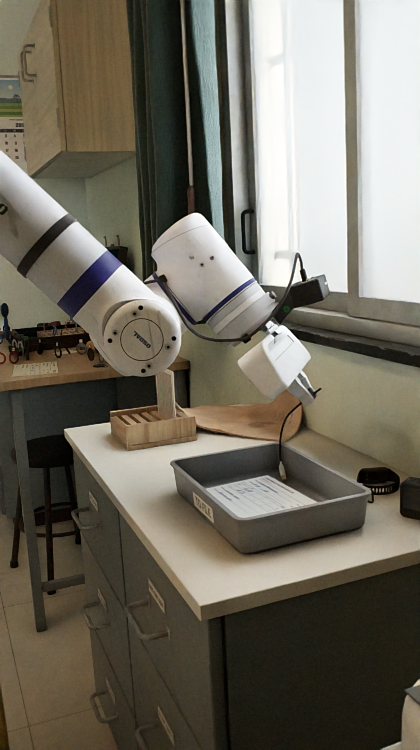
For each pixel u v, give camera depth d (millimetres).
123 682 1250
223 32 1618
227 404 1788
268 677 787
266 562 818
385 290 1183
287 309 1005
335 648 817
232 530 850
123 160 2394
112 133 2145
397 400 1107
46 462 2175
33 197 839
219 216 1562
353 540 865
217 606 736
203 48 1491
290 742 816
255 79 1604
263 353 949
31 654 1879
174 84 1537
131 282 873
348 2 1164
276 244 1605
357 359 1201
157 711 1023
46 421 2699
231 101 1635
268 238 1639
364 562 805
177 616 858
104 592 1319
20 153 2925
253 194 1666
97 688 1556
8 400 2630
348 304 1279
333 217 1365
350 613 817
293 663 797
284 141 1512
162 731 1009
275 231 1602
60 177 2848
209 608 732
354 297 1258
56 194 3015
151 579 960
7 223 829
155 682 1012
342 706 837
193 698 835
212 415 1499
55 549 2542
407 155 1086
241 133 1658
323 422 1337
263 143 1605
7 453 2661
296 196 1492
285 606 779
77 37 2058
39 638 1956
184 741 899
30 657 1865
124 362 860
